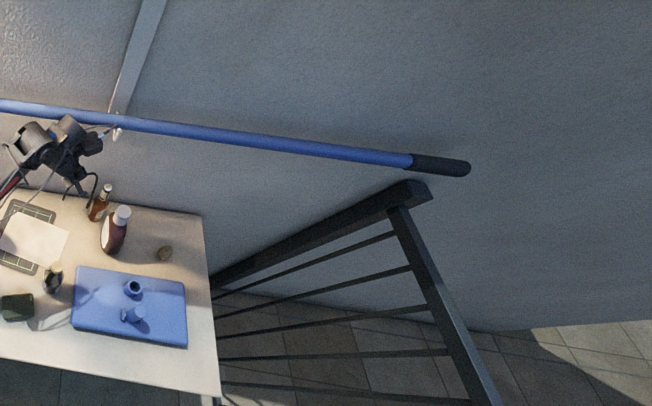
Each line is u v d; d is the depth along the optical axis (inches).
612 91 21.78
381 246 45.01
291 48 22.78
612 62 20.25
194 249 42.41
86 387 63.02
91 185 43.38
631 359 68.62
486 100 23.79
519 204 32.98
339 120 27.50
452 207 35.13
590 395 64.91
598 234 35.10
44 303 38.32
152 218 44.57
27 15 23.83
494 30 19.77
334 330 69.84
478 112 24.74
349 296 64.43
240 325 69.79
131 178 40.36
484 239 39.45
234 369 65.40
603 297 47.48
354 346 68.30
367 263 50.33
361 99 25.41
